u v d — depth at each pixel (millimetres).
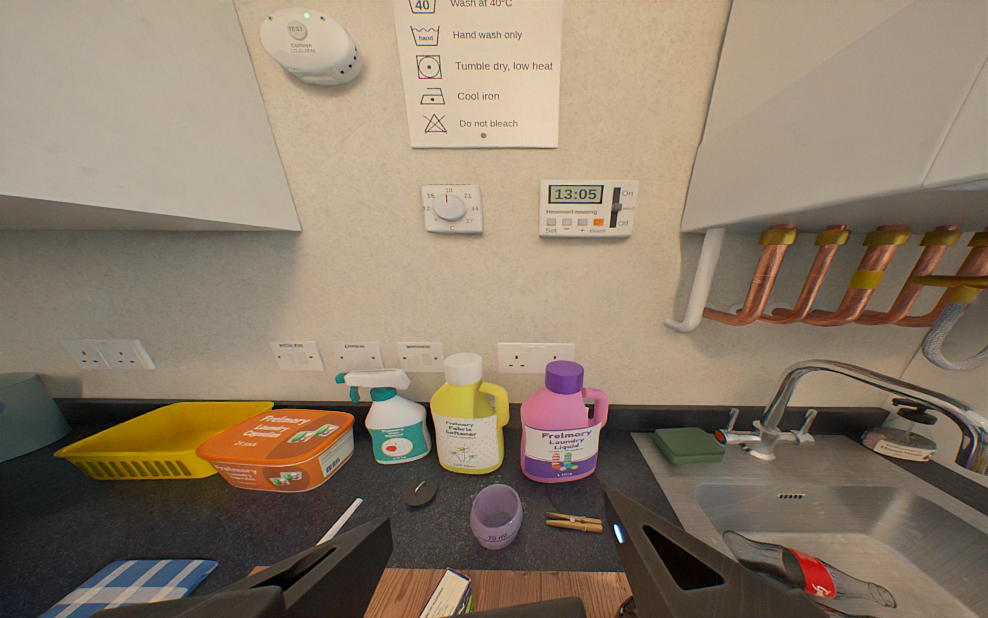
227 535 309
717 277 412
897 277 409
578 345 461
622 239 392
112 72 213
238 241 400
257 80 326
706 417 493
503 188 369
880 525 398
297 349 461
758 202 248
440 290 426
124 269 419
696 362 470
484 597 252
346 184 369
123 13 219
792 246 393
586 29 305
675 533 72
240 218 309
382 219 386
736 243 393
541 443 355
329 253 406
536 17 298
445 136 342
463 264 409
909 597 335
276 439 373
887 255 292
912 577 357
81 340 460
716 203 305
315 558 65
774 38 234
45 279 427
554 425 340
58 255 412
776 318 356
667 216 380
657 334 451
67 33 193
